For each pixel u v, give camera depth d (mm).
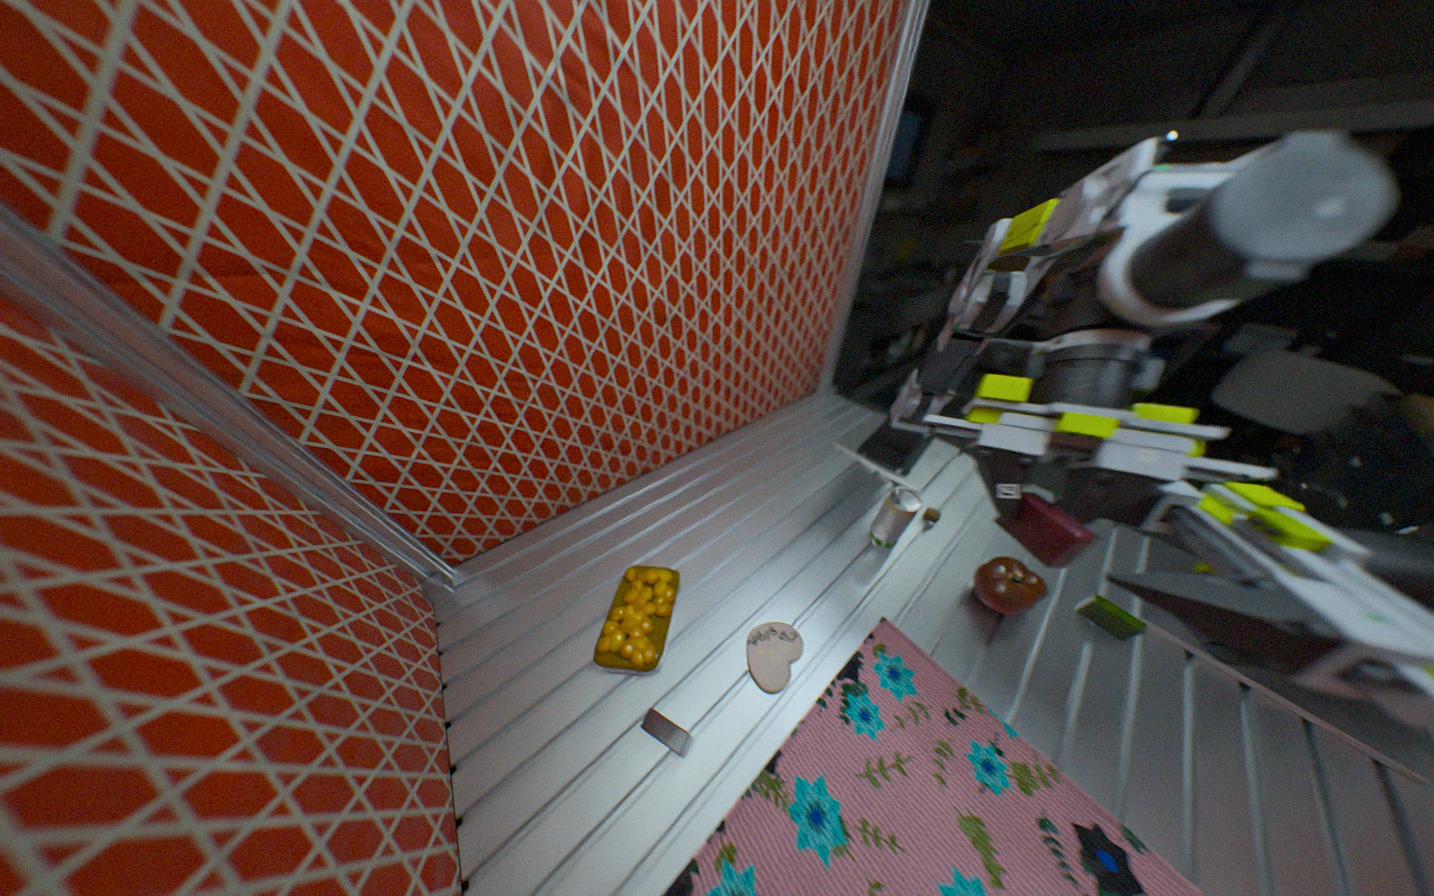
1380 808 325
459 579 497
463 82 281
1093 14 1936
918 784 330
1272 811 322
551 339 436
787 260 642
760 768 339
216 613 215
